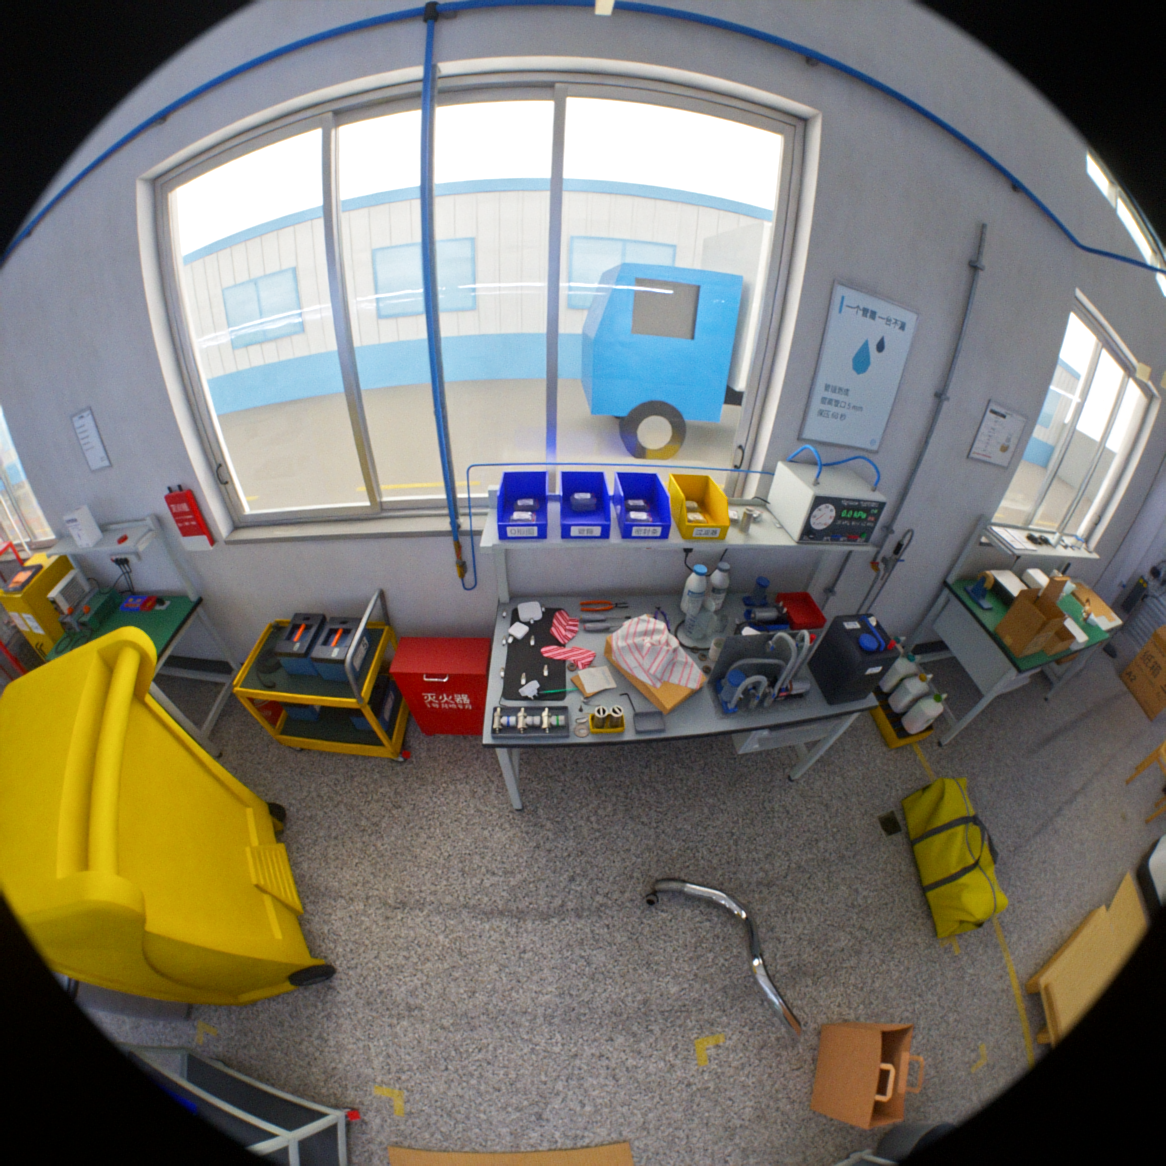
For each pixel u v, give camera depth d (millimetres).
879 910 1184
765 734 1415
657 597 1749
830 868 1392
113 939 256
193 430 1171
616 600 1723
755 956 1003
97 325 706
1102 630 1513
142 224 565
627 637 1419
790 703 1309
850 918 1186
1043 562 1983
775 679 1312
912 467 1466
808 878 1370
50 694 457
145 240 615
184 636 1817
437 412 1211
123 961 279
